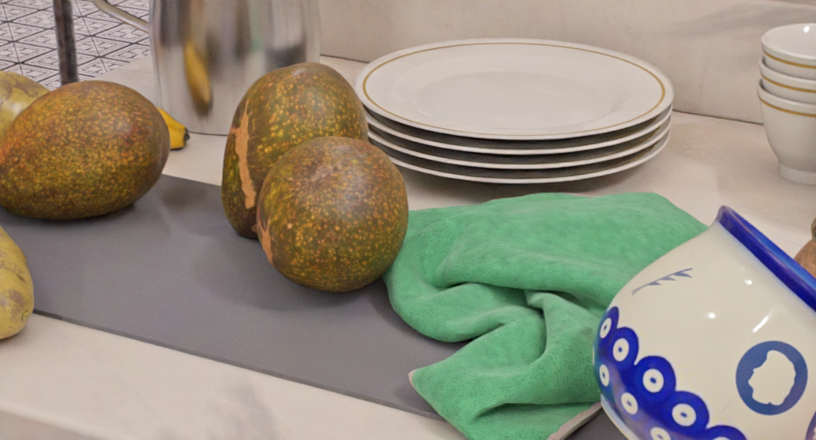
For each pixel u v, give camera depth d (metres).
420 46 0.994
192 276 0.770
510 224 0.740
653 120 0.891
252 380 0.677
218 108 0.959
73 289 0.756
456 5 1.060
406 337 0.709
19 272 0.714
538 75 0.973
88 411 0.653
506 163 0.852
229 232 0.821
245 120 0.778
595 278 0.684
